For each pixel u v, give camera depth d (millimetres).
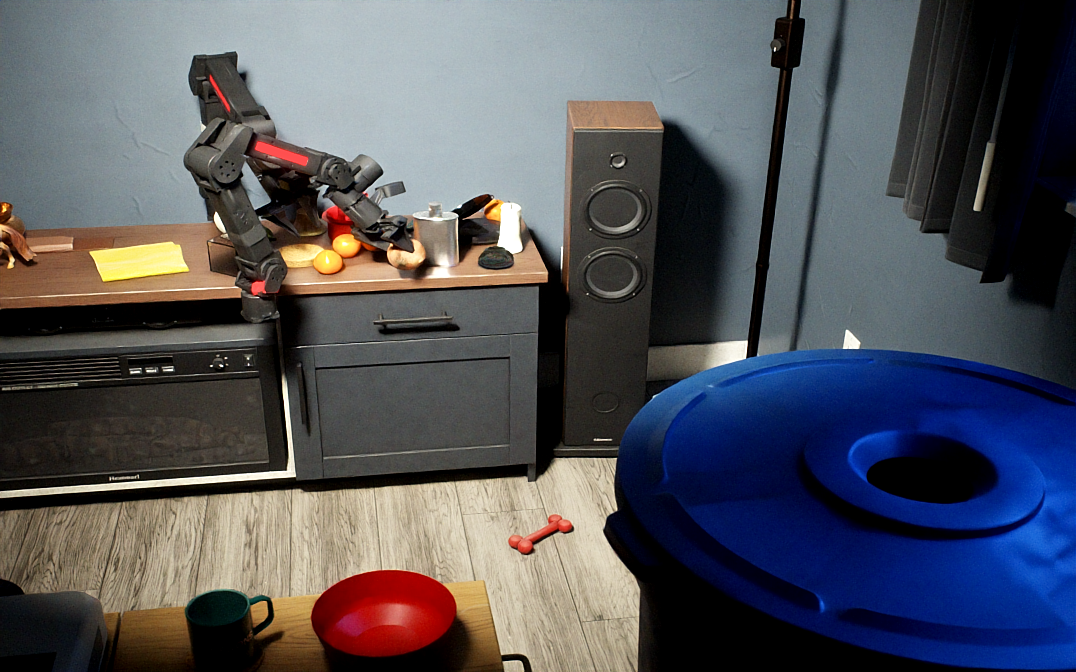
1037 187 1863
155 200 2851
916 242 2315
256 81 2753
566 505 2754
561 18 2798
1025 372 1973
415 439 2715
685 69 2909
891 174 2128
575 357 2811
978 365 1684
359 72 2782
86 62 2670
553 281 3134
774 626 1177
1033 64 1696
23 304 2379
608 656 2288
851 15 2531
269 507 2725
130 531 2631
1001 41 1710
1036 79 1657
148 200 2848
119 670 1617
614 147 2559
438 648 1607
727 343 3303
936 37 1918
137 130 2763
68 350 2482
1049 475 1423
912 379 1642
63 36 2635
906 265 2362
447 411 2693
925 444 1480
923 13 1970
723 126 2999
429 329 2574
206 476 2690
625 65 2879
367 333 2554
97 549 2569
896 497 1350
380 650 1655
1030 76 1703
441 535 2638
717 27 2871
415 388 2650
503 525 2677
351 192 2338
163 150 2795
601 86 2895
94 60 2671
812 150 2786
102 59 2673
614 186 2596
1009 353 2017
